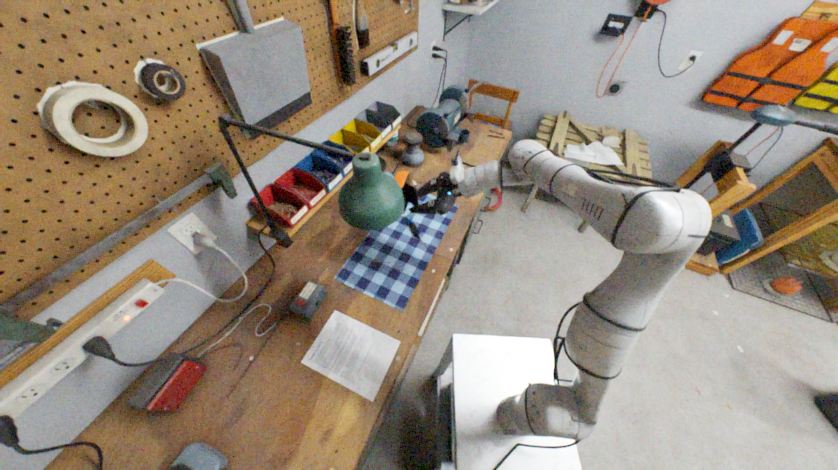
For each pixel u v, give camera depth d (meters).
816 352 1.702
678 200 0.322
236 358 0.746
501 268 2.000
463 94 1.385
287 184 0.922
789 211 1.979
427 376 1.529
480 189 0.673
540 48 2.007
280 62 0.676
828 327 1.812
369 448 1.137
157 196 0.580
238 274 0.894
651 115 2.000
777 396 1.535
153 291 0.626
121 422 0.647
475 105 2.541
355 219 0.532
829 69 1.456
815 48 1.396
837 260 1.647
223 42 0.568
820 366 1.649
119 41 0.448
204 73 0.576
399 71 1.356
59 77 0.406
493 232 2.214
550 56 2.015
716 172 1.718
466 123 1.581
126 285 0.600
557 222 2.314
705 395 1.524
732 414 1.471
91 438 0.626
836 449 1.389
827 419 1.473
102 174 0.489
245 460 0.614
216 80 0.601
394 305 0.860
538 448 0.712
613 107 2.069
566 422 0.485
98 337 0.552
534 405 0.524
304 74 0.768
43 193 0.433
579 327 0.434
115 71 0.456
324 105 0.934
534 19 1.903
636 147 1.935
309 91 0.819
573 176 0.449
